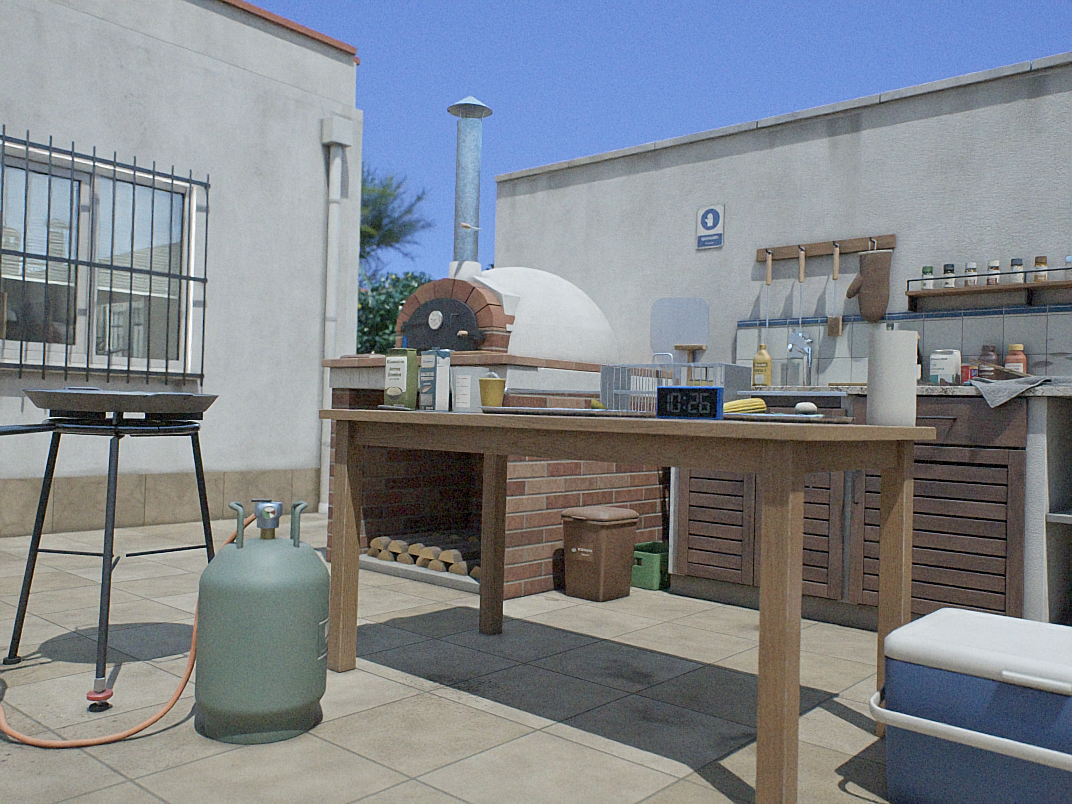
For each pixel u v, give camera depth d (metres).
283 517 6.090
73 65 5.145
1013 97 3.563
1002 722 1.668
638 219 4.725
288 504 6.247
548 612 3.419
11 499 4.923
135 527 5.418
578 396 3.954
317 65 6.390
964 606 3.049
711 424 1.760
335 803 1.727
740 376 2.402
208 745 2.003
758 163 4.278
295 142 6.259
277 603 2.006
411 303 4.286
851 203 3.975
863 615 3.311
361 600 3.537
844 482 3.343
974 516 3.039
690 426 1.791
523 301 4.089
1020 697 1.648
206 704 2.015
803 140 4.132
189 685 2.422
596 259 4.901
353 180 6.641
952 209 3.698
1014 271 3.470
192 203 5.723
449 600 3.582
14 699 2.281
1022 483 2.943
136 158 5.421
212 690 2.006
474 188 4.207
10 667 2.549
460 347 4.033
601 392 2.599
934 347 3.706
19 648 2.743
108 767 1.873
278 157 6.158
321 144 6.423
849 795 1.837
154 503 5.525
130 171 5.394
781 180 4.198
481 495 4.873
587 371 4.007
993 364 3.496
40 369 4.972
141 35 5.438
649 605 3.600
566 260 5.041
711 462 1.813
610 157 4.827
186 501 5.681
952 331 3.662
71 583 3.725
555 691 2.453
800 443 1.707
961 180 3.679
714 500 3.688
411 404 2.692
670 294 4.581
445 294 4.131
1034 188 3.504
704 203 4.465
